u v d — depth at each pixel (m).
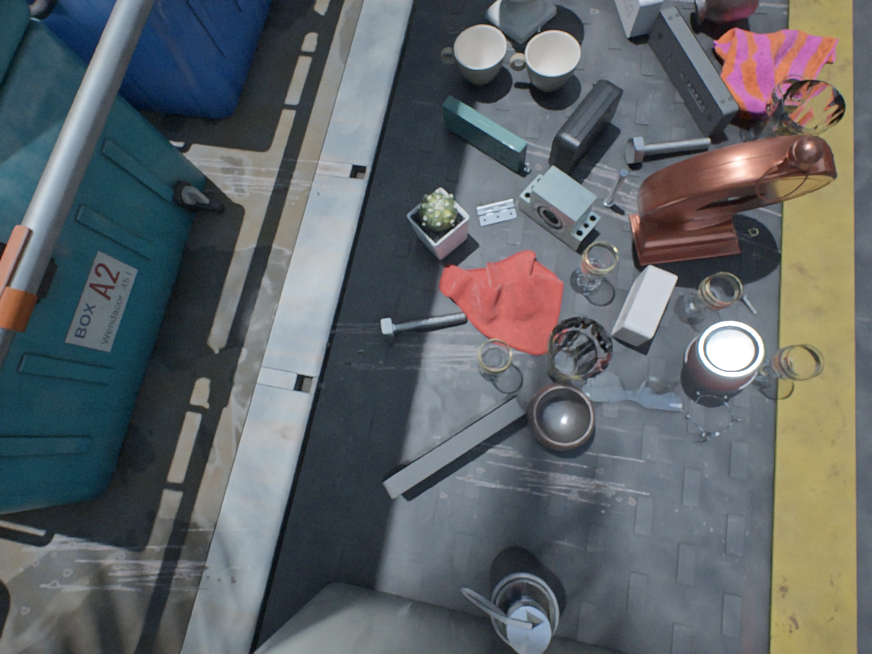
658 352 0.696
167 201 0.750
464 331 0.732
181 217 0.789
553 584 0.634
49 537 0.713
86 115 0.513
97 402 0.676
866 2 0.808
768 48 0.742
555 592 0.632
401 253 0.772
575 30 0.848
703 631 0.606
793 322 0.683
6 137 0.507
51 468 0.619
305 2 0.922
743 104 0.737
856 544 0.613
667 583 0.623
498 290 0.706
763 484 0.641
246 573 0.674
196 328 0.775
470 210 0.781
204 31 0.760
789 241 0.712
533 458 0.676
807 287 0.693
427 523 0.667
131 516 0.709
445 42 0.867
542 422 0.665
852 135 0.744
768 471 0.644
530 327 0.719
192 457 0.723
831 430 0.643
